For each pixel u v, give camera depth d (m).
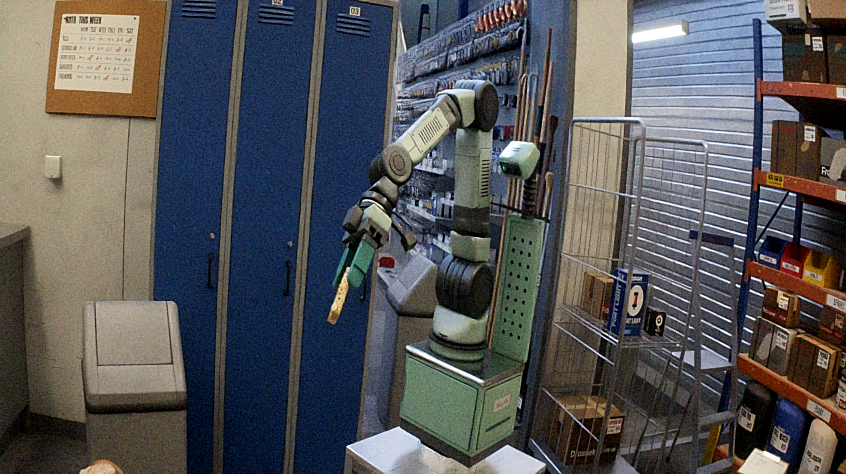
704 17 3.813
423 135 1.141
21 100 2.302
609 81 2.666
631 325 2.222
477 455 1.254
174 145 1.966
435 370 1.315
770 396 2.293
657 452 2.978
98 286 2.473
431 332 1.390
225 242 2.038
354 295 2.125
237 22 1.936
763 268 2.356
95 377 1.586
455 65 5.432
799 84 1.975
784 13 2.070
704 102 3.914
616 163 2.732
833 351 1.736
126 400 1.617
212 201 2.011
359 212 1.056
